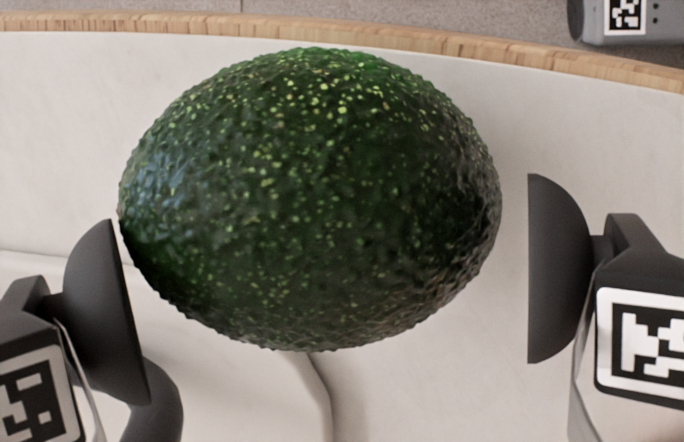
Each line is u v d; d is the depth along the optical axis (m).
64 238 0.191
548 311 0.087
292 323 0.095
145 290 0.181
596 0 0.633
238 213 0.086
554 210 0.090
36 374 0.067
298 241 0.087
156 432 0.149
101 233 0.092
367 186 0.089
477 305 0.179
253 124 0.088
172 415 0.159
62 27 0.155
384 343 0.191
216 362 0.191
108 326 0.084
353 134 0.090
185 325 0.185
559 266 0.086
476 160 0.107
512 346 0.184
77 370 0.076
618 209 0.156
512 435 0.204
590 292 0.080
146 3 0.863
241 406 0.200
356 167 0.088
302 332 0.099
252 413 0.201
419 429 0.209
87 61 0.158
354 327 0.100
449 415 0.203
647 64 0.149
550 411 0.196
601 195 0.155
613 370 0.074
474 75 0.145
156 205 0.090
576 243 0.089
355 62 0.103
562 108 0.145
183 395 0.202
